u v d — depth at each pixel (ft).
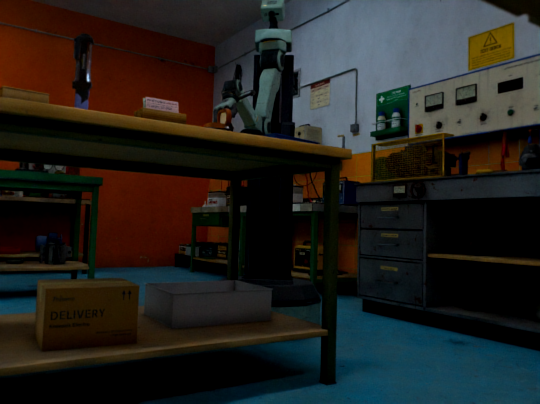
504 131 9.696
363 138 14.074
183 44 21.472
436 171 10.024
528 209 9.894
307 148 5.536
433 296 9.467
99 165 6.639
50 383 5.433
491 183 8.312
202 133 4.824
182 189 21.147
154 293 6.074
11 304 10.338
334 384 5.708
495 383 5.938
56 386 5.342
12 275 15.591
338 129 14.991
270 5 8.648
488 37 10.995
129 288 4.805
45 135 4.165
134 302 4.822
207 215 17.505
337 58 15.247
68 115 4.144
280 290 7.858
